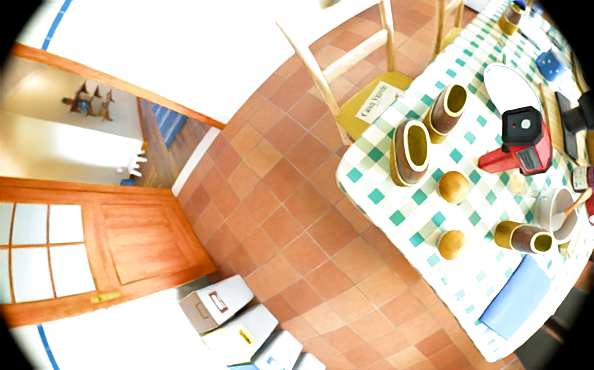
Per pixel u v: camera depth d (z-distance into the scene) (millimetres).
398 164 245
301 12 919
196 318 909
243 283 1292
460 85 176
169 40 629
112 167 2005
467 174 237
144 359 532
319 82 458
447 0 615
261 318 1104
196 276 1218
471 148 233
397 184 284
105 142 1661
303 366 894
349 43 1066
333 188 1087
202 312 879
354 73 1052
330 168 1101
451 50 231
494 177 208
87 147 1454
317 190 1128
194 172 1633
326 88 489
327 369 973
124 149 1998
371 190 316
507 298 154
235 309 1033
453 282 231
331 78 472
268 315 1173
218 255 1447
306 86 1197
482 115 216
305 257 1132
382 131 311
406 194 289
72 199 704
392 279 897
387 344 833
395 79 548
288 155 1223
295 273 1153
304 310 1105
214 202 1487
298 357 1036
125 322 642
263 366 744
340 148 1081
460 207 242
